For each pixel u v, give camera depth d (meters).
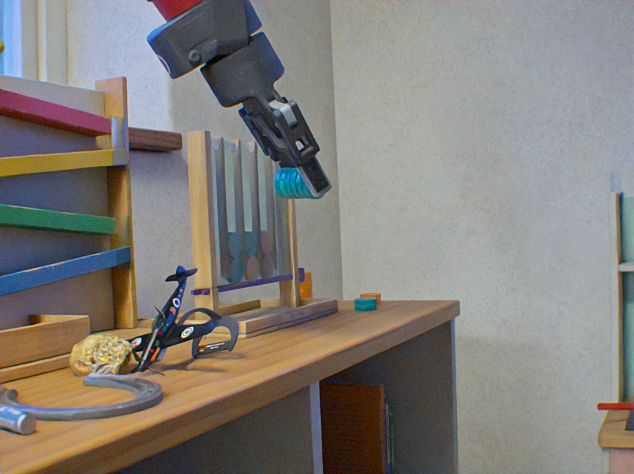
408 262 1.828
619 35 1.614
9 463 0.458
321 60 1.827
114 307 0.991
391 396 1.299
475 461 1.781
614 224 1.524
